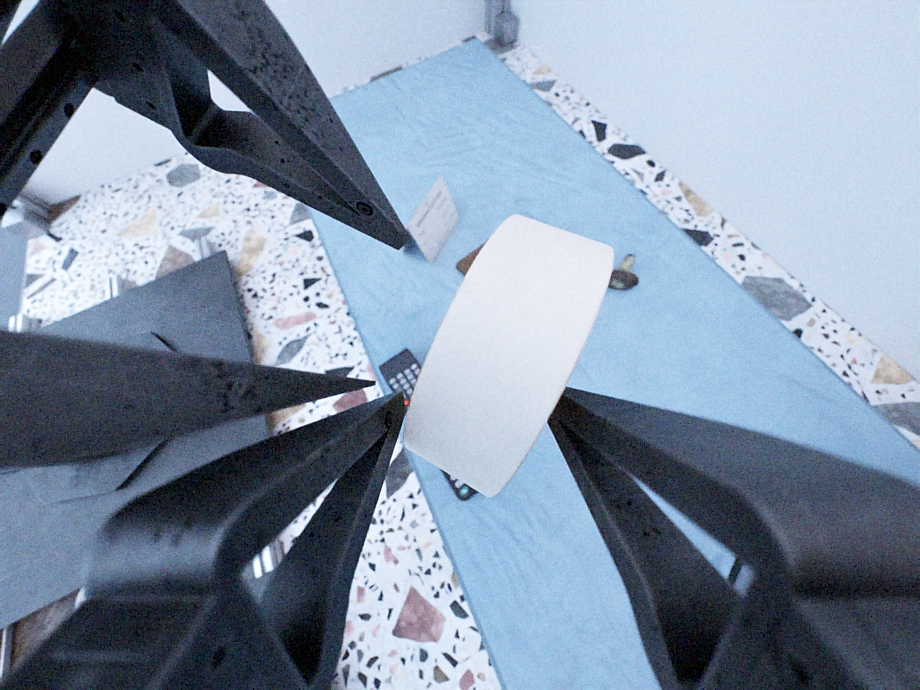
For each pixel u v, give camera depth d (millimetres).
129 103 83
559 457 338
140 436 51
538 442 345
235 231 515
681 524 305
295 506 53
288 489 51
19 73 66
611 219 448
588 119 532
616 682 268
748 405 339
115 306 446
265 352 424
